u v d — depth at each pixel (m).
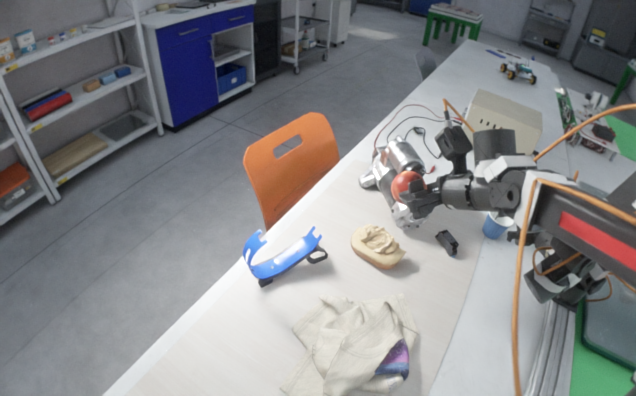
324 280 0.673
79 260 1.543
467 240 0.767
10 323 1.214
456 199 0.463
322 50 3.635
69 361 1.141
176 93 2.281
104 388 1.085
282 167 1.031
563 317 0.568
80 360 1.154
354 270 0.694
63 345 1.189
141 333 1.290
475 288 0.664
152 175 2.098
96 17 1.897
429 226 0.798
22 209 1.643
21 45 1.341
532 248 0.752
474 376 0.518
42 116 1.599
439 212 0.838
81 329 1.261
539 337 0.569
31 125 1.540
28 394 0.997
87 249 1.603
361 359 0.515
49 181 1.754
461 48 2.166
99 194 1.937
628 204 0.355
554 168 1.043
